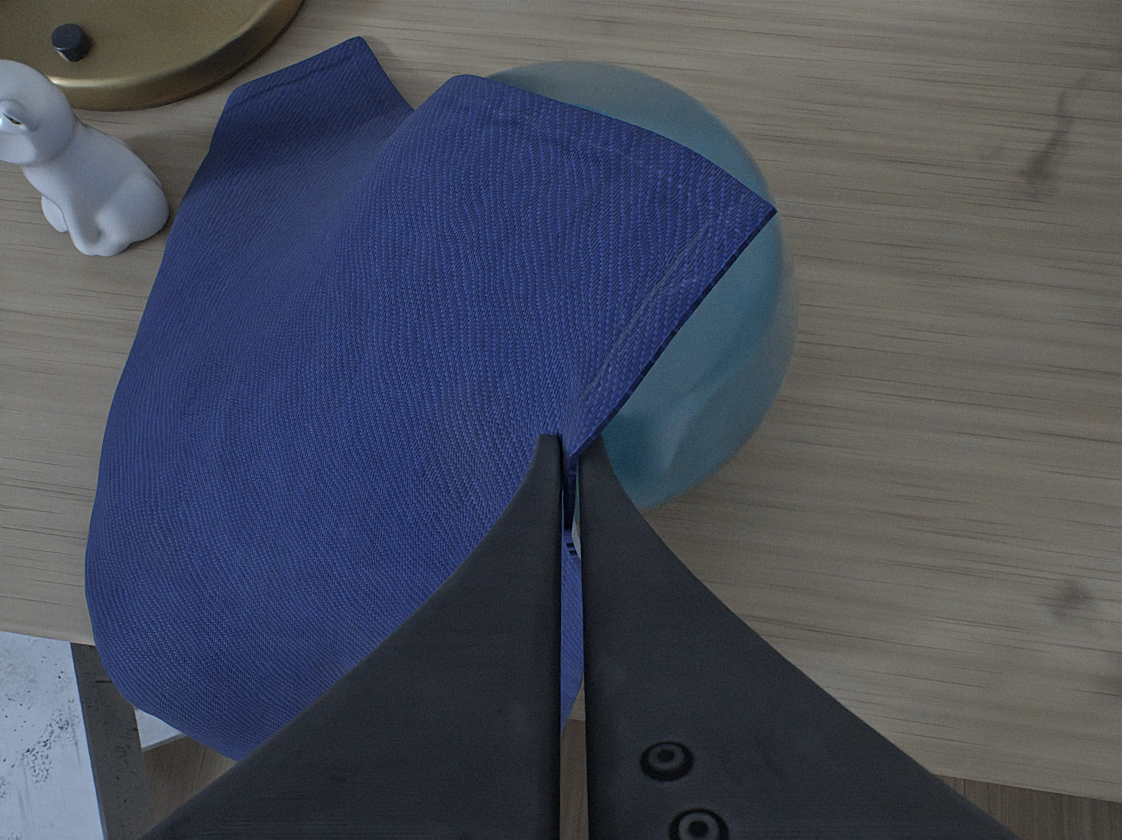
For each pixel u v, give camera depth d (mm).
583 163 149
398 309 170
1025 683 235
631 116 175
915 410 259
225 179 275
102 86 291
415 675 74
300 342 195
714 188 128
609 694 73
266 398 201
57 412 270
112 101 296
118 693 470
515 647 78
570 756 934
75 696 432
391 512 178
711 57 300
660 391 172
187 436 221
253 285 230
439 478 164
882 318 268
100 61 291
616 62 301
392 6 312
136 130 301
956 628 240
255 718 248
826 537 249
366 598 199
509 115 167
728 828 57
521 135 162
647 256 130
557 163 153
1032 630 239
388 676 74
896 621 241
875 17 302
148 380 238
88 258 286
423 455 165
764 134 290
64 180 254
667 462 187
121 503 234
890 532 248
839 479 254
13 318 281
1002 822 897
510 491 151
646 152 141
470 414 152
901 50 297
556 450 127
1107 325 264
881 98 292
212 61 295
